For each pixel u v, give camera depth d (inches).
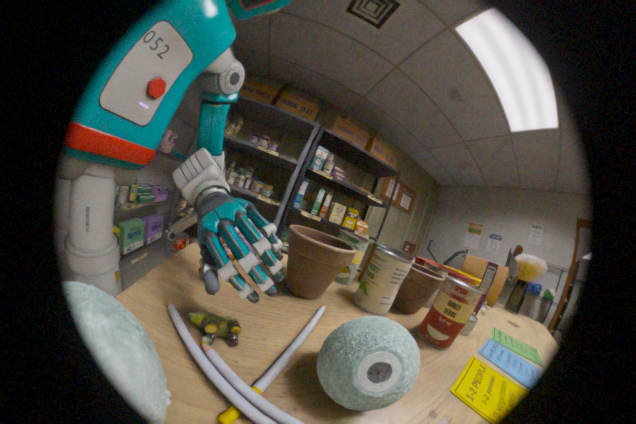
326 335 5.82
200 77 6.46
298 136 65.54
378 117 65.68
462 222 77.68
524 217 36.54
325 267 7.78
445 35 13.07
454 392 2.08
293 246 7.85
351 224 61.75
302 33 28.47
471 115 33.09
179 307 3.52
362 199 71.75
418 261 18.52
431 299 11.78
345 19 20.49
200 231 3.51
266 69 50.19
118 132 2.20
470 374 2.77
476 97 25.01
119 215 20.33
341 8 16.68
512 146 28.07
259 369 3.01
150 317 2.25
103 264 2.45
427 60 24.45
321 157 54.59
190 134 46.78
